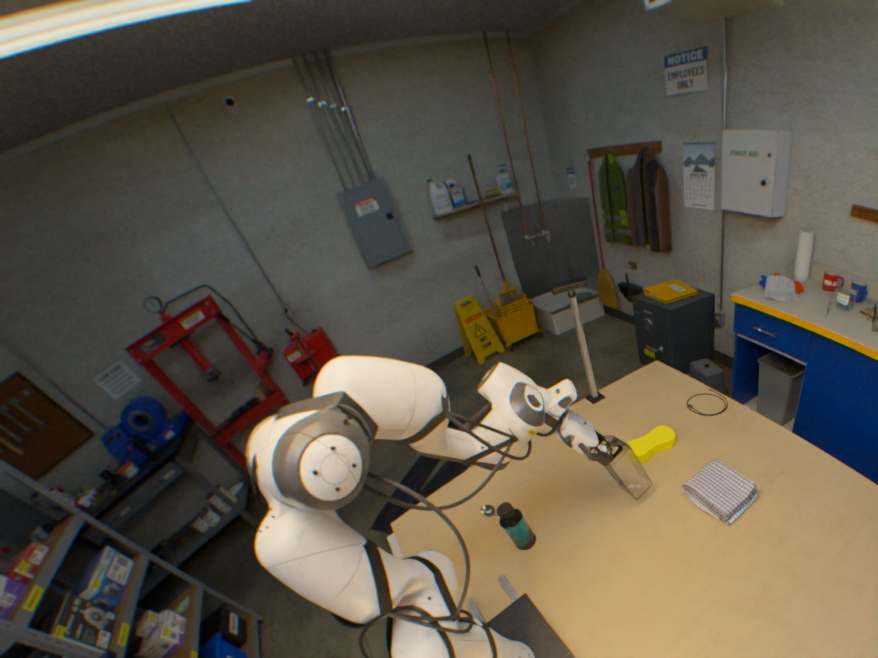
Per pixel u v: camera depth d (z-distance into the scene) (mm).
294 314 1878
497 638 672
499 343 3142
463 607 909
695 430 1315
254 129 990
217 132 852
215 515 1729
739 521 1069
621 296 3229
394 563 431
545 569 983
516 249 2963
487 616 895
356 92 1263
